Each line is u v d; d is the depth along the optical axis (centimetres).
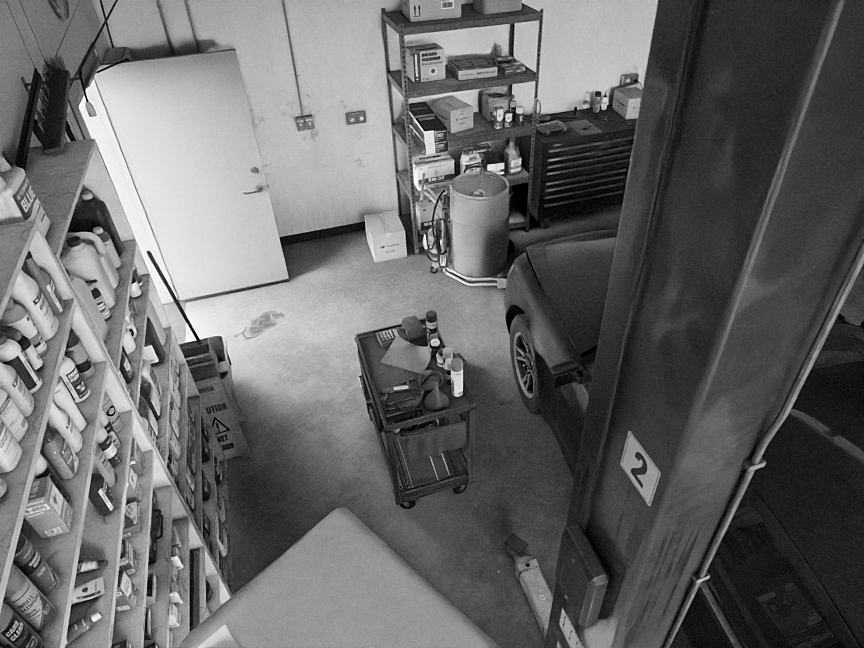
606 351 109.8
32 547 135.9
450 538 353.8
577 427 319.1
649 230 87.5
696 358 84.5
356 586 198.2
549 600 310.8
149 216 489.0
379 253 578.6
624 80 617.2
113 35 460.5
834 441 223.1
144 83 426.6
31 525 149.8
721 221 73.7
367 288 550.8
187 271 522.8
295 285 557.4
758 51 62.8
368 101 553.1
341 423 425.2
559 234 615.8
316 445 410.4
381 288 550.3
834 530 196.9
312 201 594.3
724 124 69.7
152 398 262.2
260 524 364.1
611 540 126.0
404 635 185.6
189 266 520.6
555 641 181.6
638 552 115.1
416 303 531.5
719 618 218.0
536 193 596.6
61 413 169.4
